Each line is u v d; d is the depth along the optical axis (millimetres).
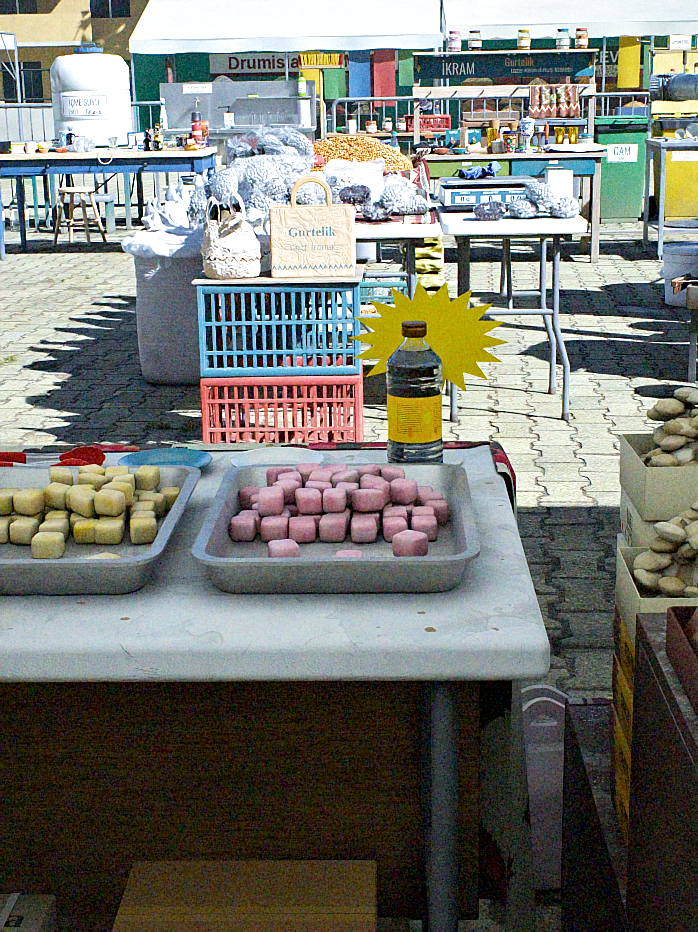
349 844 2049
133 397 5798
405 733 2001
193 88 12844
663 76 7174
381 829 2041
